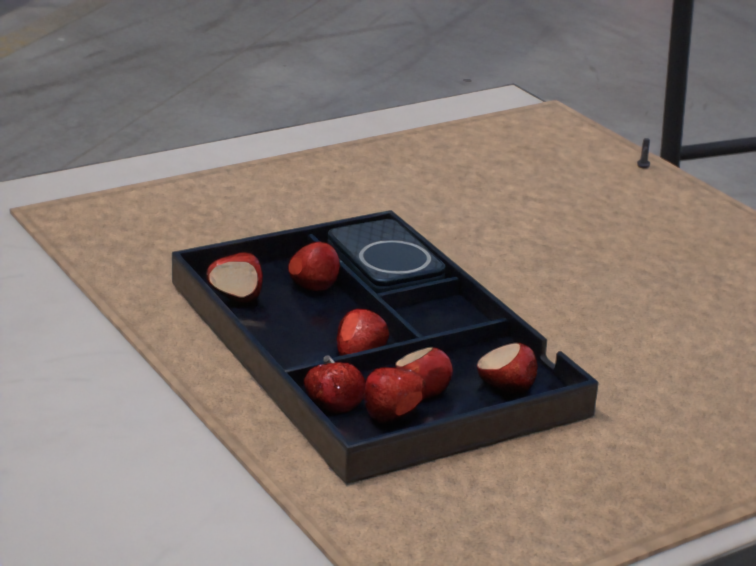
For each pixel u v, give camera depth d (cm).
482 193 120.9
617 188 122.8
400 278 103.1
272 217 115.5
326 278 103.6
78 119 318.9
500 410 89.9
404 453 87.8
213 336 100.2
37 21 368.0
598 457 90.4
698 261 112.6
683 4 157.8
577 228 116.3
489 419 89.8
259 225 114.3
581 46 371.3
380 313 101.0
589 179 124.1
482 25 381.1
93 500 85.2
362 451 86.2
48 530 82.7
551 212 118.5
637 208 119.8
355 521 84.0
